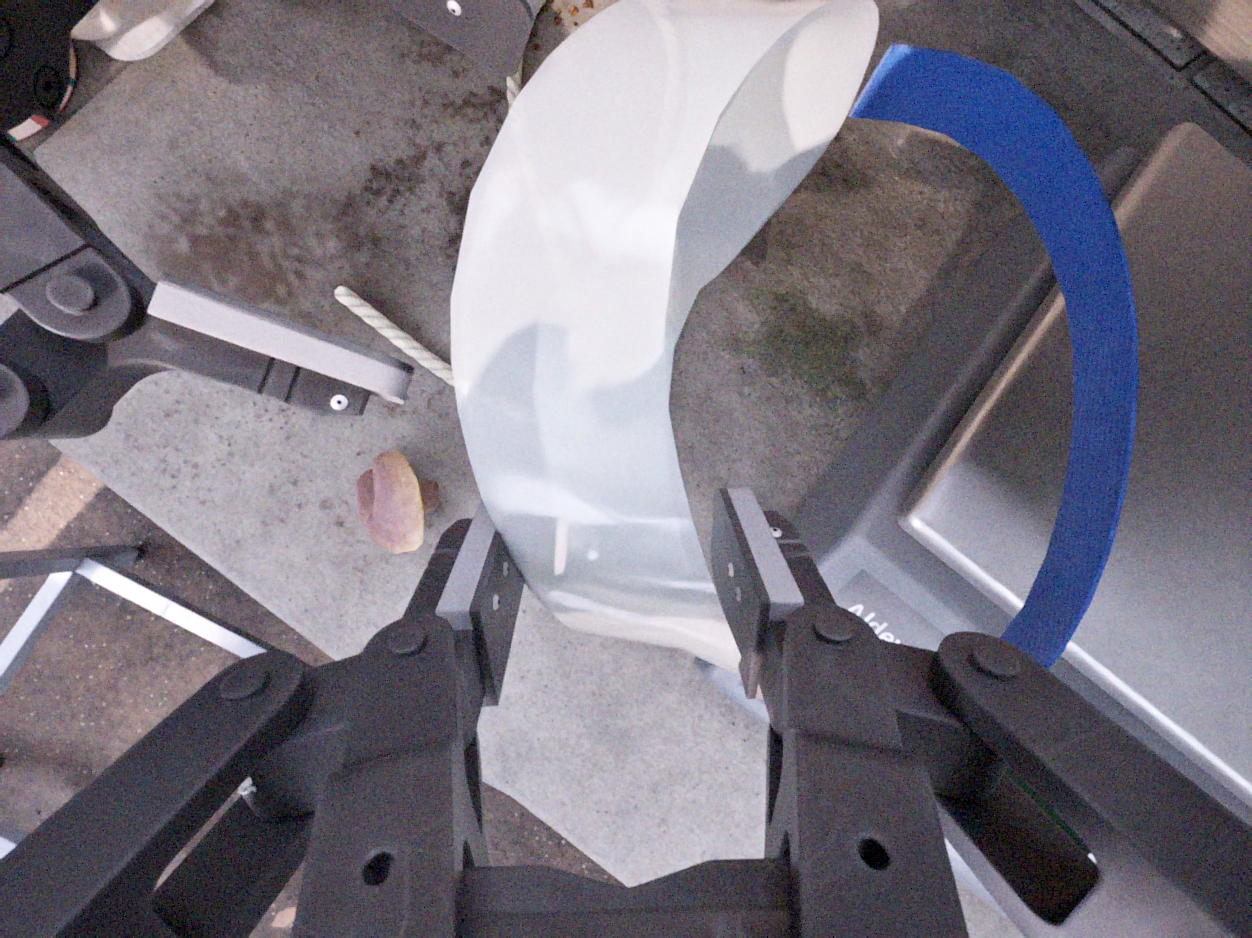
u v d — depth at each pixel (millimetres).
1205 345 232
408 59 323
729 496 105
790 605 79
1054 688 63
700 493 317
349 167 313
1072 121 369
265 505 290
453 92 324
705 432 320
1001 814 69
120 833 51
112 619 992
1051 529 216
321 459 296
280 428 295
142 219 298
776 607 79
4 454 1000
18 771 954
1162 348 229
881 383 336
